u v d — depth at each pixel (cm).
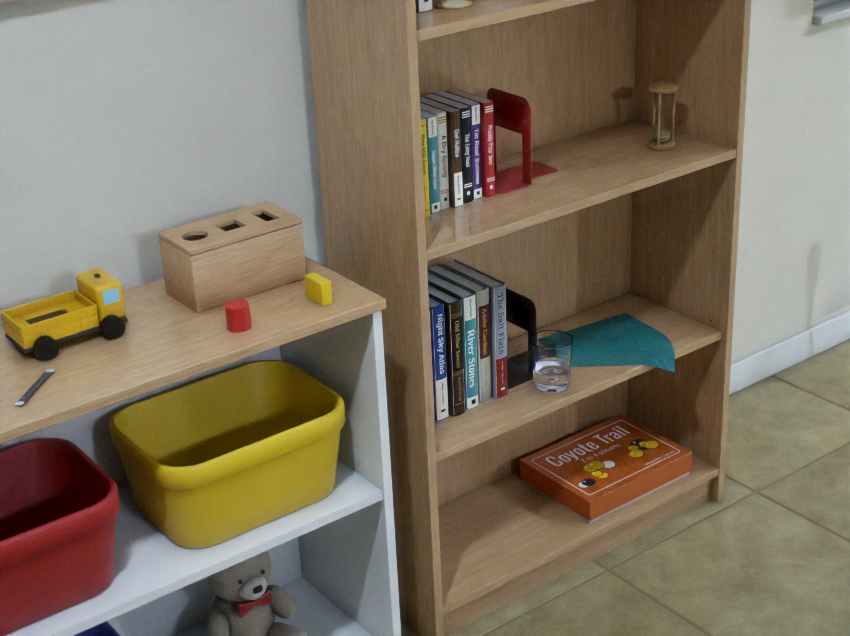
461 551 283.1
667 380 312.5
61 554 210.9
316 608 271.5
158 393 246.3
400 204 234.3
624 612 277.3
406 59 220.8
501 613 278.6
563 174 267.0
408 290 240.1
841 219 361.6
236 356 213.7
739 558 291.9
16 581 207.8
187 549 229.8
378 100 230.5
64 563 212.0
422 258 235.3
